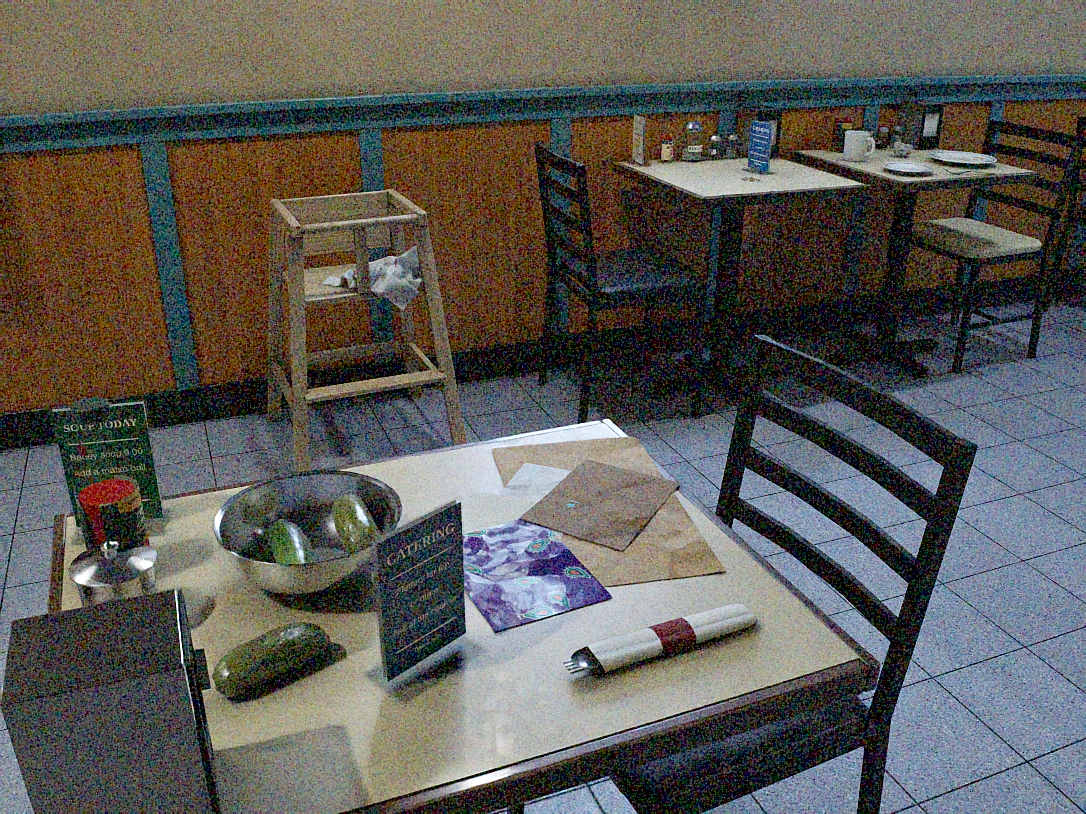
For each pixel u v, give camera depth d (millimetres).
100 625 714
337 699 892
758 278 3802
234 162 2920
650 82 3331
